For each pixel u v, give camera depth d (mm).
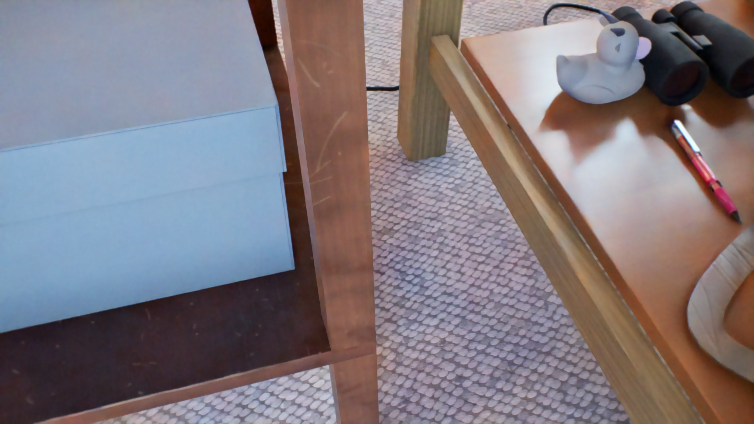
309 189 341
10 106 374
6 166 358
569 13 1247
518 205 648
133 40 422
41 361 443
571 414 694
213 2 455
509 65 735
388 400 703
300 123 311
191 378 435
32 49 414
